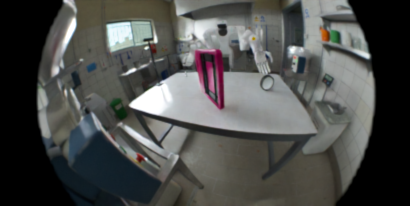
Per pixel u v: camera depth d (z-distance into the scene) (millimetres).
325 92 667
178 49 3637
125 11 1347
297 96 1587
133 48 1954
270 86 571
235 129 360
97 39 981
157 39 2668
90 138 70
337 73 434
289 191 384
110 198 100
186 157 956
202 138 1179
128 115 1775
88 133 76
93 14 614
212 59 397
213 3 1617
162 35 2830
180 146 1095
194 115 468
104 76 1355
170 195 457
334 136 345
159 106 576
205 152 997
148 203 137
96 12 657
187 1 1726
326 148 443
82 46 689
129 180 117
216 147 1038
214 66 407
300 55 922
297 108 378
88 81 996
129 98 2010
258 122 368
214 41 3038
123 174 109
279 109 406
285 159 376
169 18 2925
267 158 782
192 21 2874
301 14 2833
